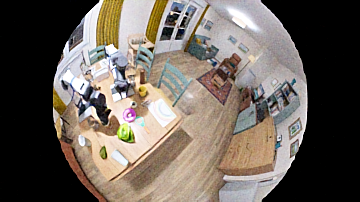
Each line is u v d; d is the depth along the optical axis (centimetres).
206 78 256.1
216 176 107.6
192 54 313.8
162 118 64.5
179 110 162.1
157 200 57.0
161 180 84.7
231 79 342.1
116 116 51.3
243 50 291.8
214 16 227.1
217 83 243.5
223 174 112.0
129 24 97.2
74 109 66.2
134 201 39.6
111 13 36.6
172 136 131.2
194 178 99.1
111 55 30.2
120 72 35.1
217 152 138.4
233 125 191.9
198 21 198.5
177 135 134.9
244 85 298.7
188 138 138.0
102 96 27.8
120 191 43.2
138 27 120.4
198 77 242.4
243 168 65.3
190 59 293.2
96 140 34.3
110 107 52.2
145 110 63.0
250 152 78.6
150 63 94.2
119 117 52.0
